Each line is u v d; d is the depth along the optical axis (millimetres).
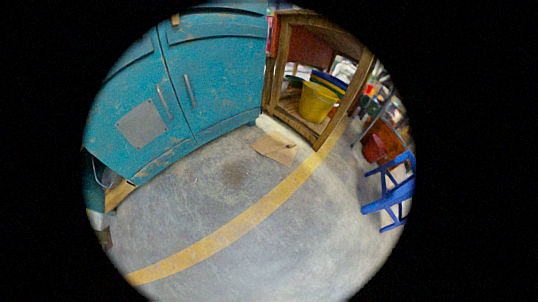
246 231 396
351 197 457
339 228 376
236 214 432
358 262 244
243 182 509
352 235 342
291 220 418
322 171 547
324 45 440
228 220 418
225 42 212
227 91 387
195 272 282
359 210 409
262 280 281
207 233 383
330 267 275
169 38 109
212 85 328
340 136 730
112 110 133
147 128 271
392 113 1228
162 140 351
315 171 546
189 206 437
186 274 269
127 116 187
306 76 1929
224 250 350
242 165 556
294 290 240
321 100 466
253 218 425
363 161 602
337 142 685
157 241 327
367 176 499
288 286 256
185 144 438
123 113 171
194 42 165
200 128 445
